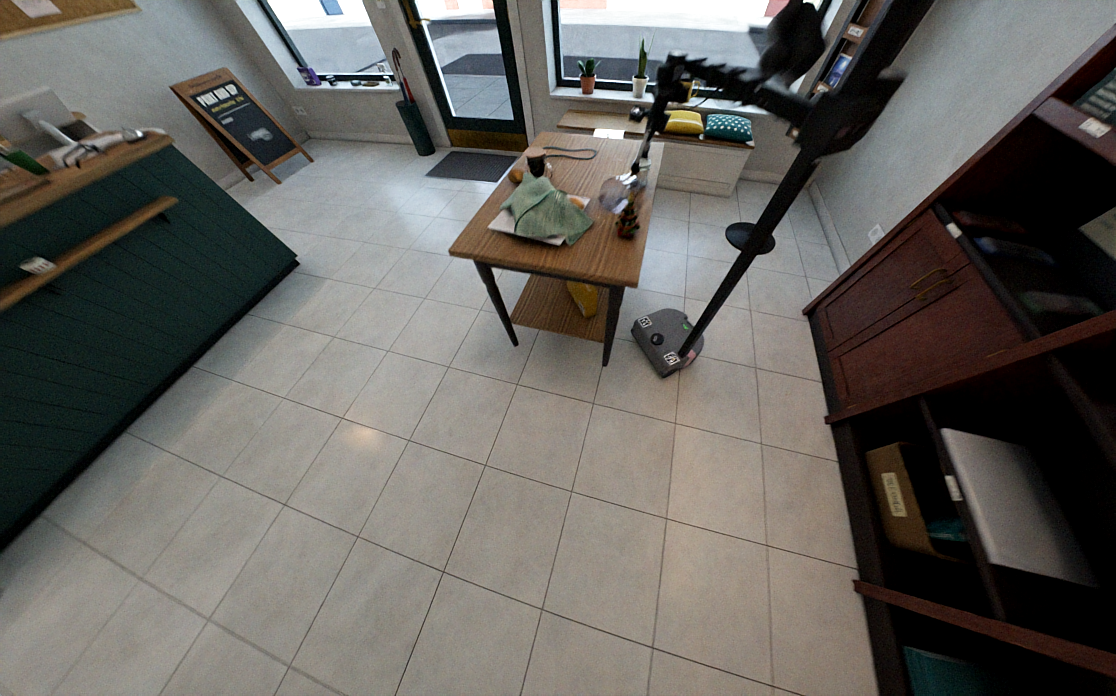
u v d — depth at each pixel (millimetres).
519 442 1331
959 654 805
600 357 1567
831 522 1114
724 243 2065
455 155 2929
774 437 1309
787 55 459
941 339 905
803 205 2329
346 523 1156
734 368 1511
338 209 2453
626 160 1257
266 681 895
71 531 1136
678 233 2135
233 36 2521
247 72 2682
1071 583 642
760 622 958
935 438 862
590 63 2163
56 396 1146
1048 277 780
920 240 1042
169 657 923
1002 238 882
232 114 2382
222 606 1004
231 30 2498
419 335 1676
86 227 1137
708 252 2014
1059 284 764
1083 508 687
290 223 2366
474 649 942
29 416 1089
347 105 2904
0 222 941
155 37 2103
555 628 970
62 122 1163
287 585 1040
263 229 1770
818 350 1531
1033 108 735
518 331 1673
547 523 1150
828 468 1226
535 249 934
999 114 1074
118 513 1175
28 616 976
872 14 1045
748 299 1770
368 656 932
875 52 409
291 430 1377
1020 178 870
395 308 1796
